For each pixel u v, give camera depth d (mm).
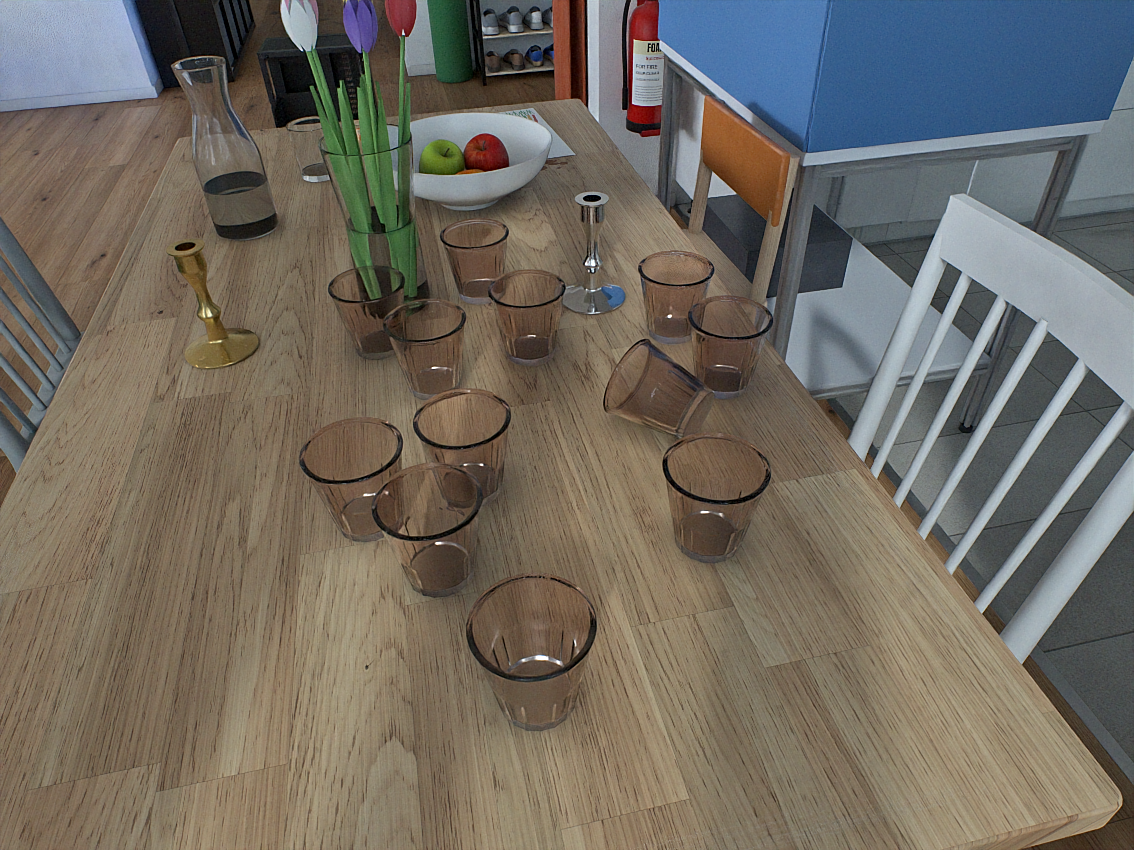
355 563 704
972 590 1572
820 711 578
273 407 888
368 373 934
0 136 3938
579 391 894
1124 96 2519
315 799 539
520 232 1219
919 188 2566
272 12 6028
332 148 894
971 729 564
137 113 4163
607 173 1394
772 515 734
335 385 917
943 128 1395
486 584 680
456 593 674
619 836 514
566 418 856
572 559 700
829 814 521
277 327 1022
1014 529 1695
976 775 538
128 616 665
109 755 569
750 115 1568
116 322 1044
